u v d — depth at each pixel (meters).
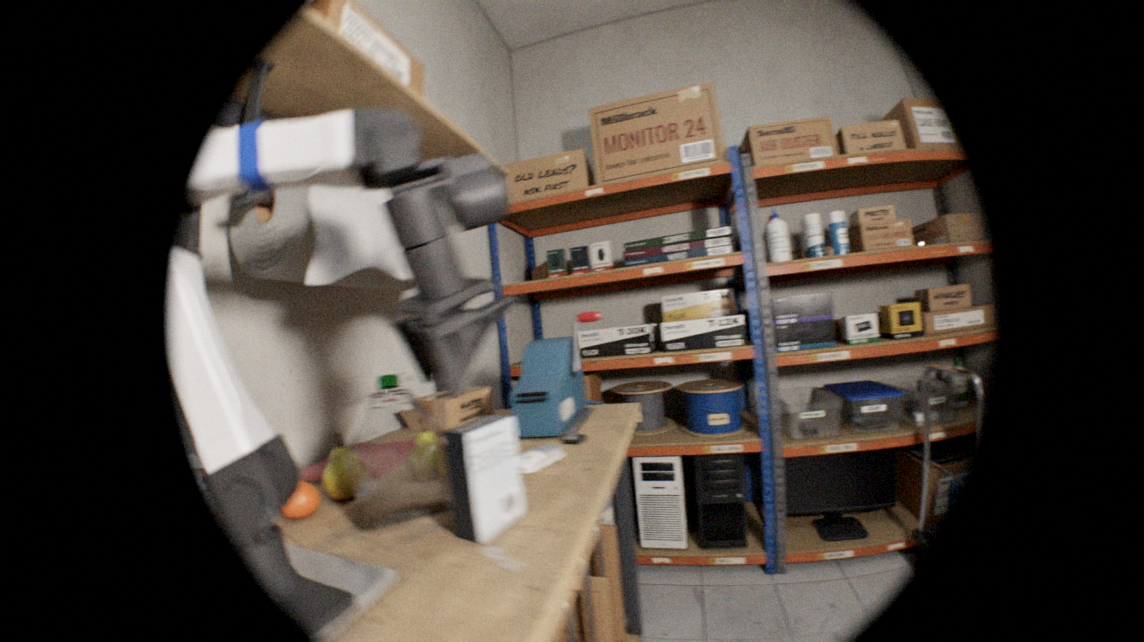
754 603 1.259
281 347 0.732
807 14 1.780
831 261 1.360
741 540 1.477
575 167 1.708
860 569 1.295
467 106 1.649
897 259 1.295
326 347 0.848
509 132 2.124
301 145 0.302
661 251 1.560
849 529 1.433
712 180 1.641
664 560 1.525
